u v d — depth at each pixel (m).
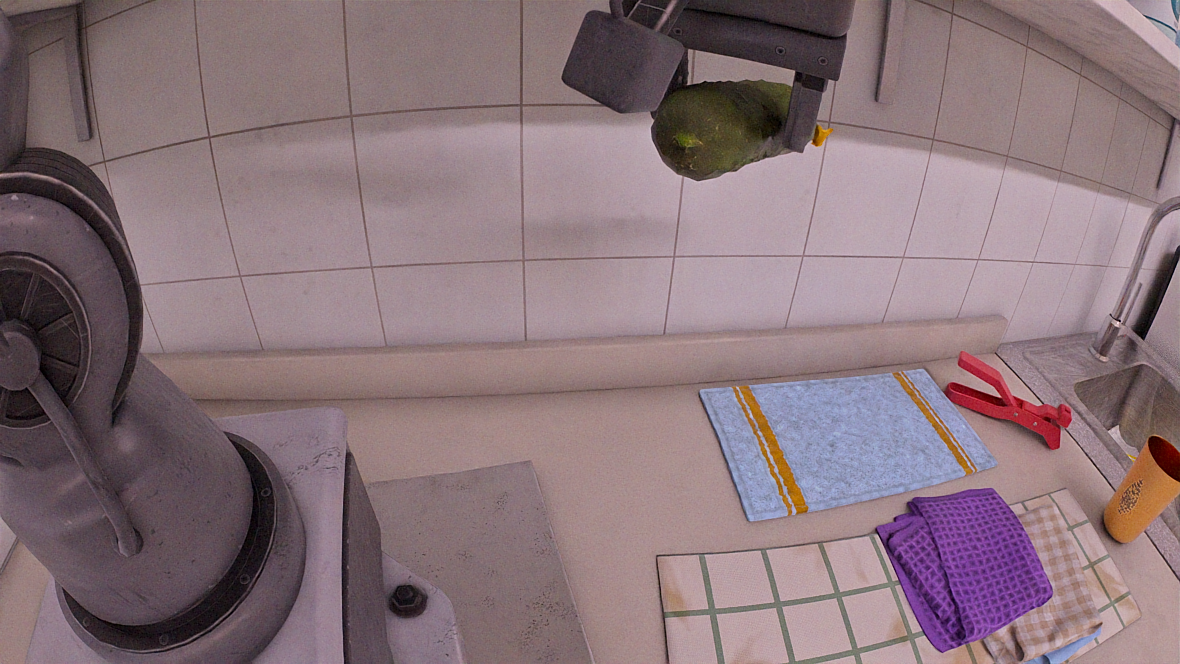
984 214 0.544
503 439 0.520
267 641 0.153
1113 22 0.211
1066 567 0.307
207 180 0.425
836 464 0.484
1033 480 0.438
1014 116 0.471
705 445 0.517
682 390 0.590
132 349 0.117
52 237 0.083
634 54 0.128
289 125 0.414
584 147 0.463
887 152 0.490
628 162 0.475
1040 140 0.490
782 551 0.405
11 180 0.073
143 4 0.317
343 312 0.523
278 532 0.175
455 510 0.425
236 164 0.423
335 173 0.445
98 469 0.096
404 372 0.545
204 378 0.519
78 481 0.103
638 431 0.534
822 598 0.360
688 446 0.516
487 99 0.429
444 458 0.494
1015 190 0.528
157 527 0.119
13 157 0.080
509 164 0.464
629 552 0.412
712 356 0.580
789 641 0.331
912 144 0.486
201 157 0.412
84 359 0.096
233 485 0.161
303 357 0.522
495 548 0.395
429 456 0.495
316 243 0.479
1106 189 0.540
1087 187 0.535
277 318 0.516
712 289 0.559
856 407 0.556
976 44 0.422
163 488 0.122
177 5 0.328
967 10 0.401
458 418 0.543
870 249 0.554
